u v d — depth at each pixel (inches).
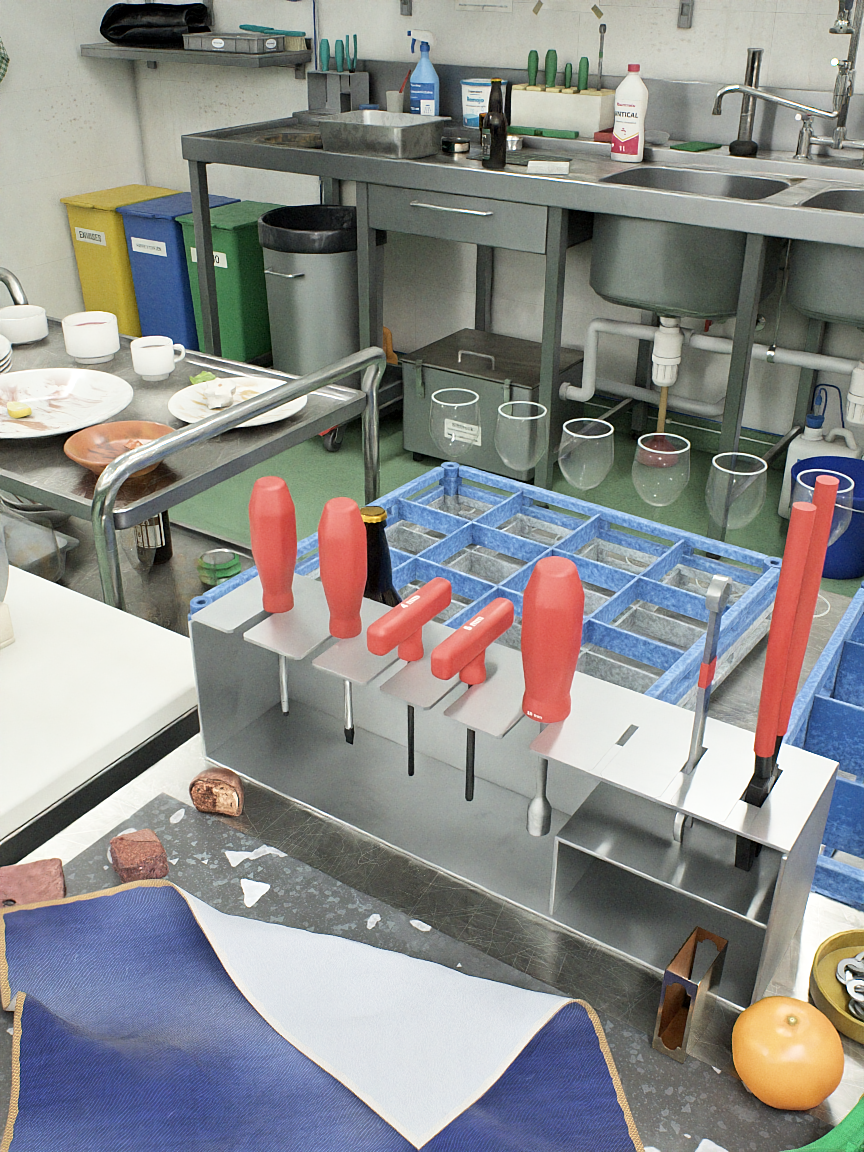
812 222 101.17
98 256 169.66
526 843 31.53
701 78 129.42
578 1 133.53
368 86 151.55
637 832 28.06
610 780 26.25
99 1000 26.67
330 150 129.37
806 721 44.47
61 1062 24.21
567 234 120.40
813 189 114.02
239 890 29.98
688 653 46.42
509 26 139.49
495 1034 25.28
